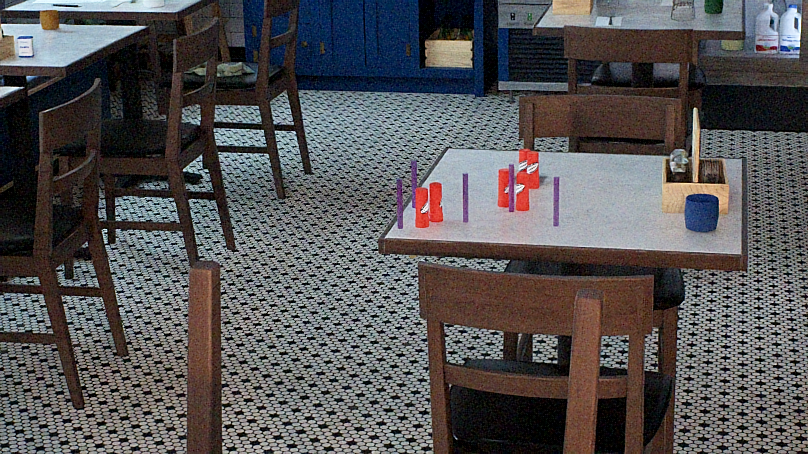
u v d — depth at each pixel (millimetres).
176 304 4735
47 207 3839
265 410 3964
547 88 7154
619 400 2882
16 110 5019
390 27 7418
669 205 3039
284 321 4576
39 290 4320
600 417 2816
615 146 4863
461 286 2568
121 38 5023
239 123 6150
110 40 4991
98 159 4166
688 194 3026
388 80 7545
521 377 2600
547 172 3348
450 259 5095
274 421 3898
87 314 4666
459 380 2656
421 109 7195
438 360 2655
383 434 3812
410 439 3781
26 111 5039
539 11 7051
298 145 6109
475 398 2909
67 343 3948
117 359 4316
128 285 4912
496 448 2737
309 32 7504
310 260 5115
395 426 3855
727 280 4841
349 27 7461
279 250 5223
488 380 2625
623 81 5617
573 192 3196
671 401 3516
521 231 2948
